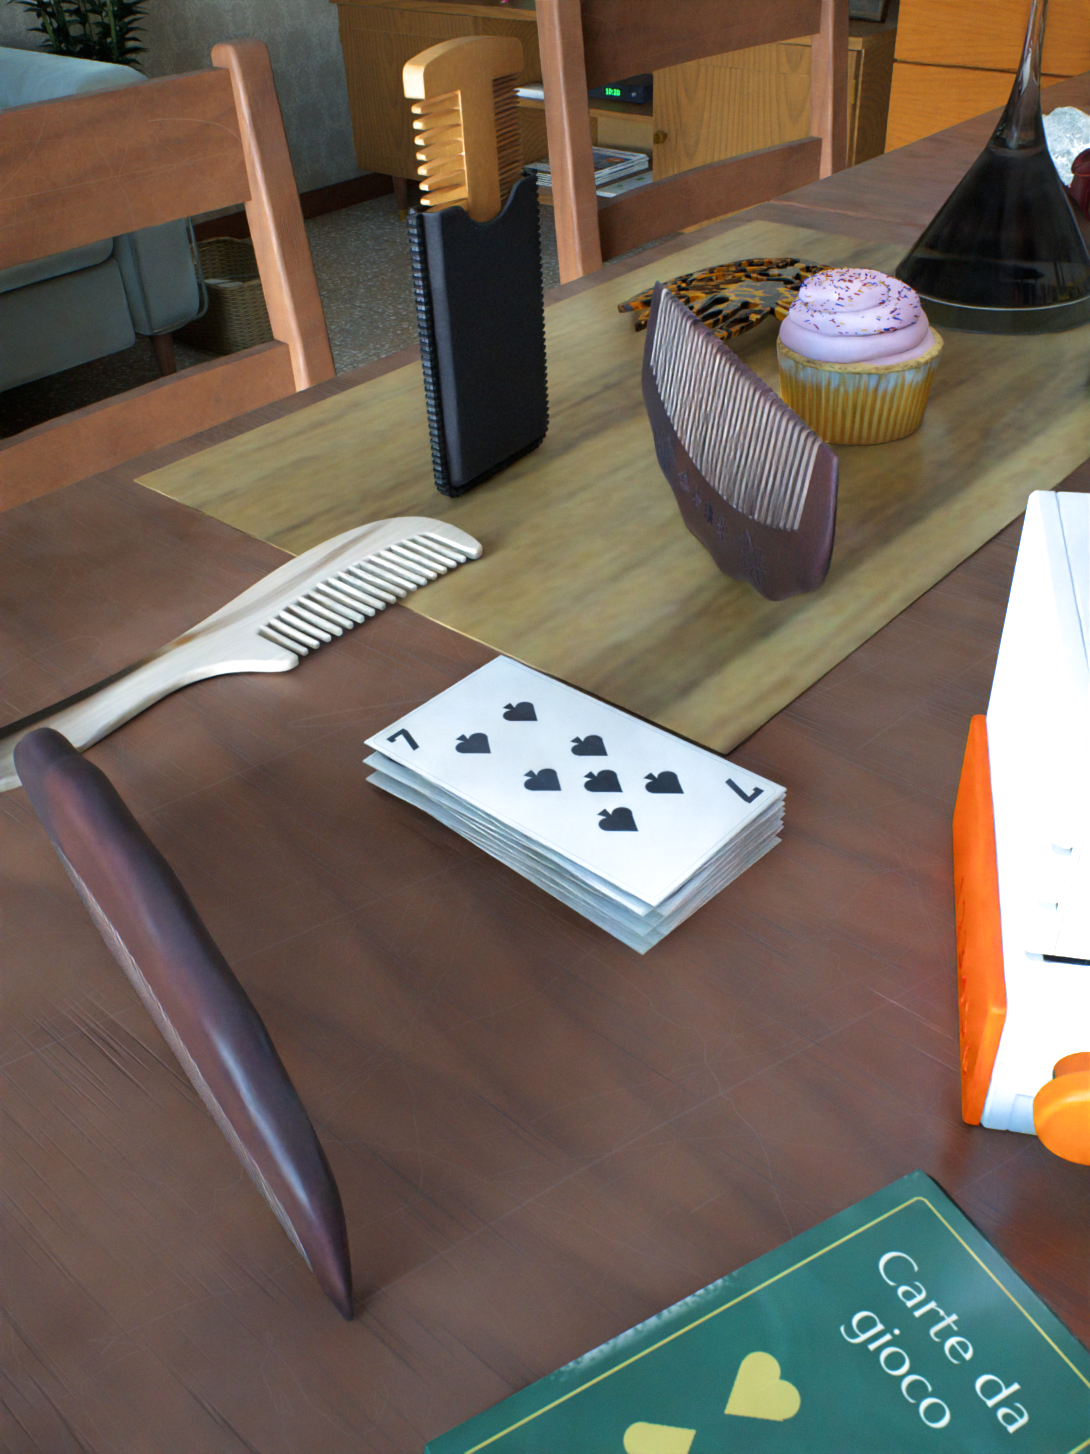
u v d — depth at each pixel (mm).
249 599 409
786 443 359
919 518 441
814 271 627
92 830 228
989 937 240
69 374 2738
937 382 535
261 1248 233
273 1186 207
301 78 3459
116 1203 241
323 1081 262
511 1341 217
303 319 853
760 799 304
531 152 3270
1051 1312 200
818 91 1239
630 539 438
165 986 214
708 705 359
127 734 362
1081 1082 218
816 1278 206
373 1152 248
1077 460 471
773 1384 193
